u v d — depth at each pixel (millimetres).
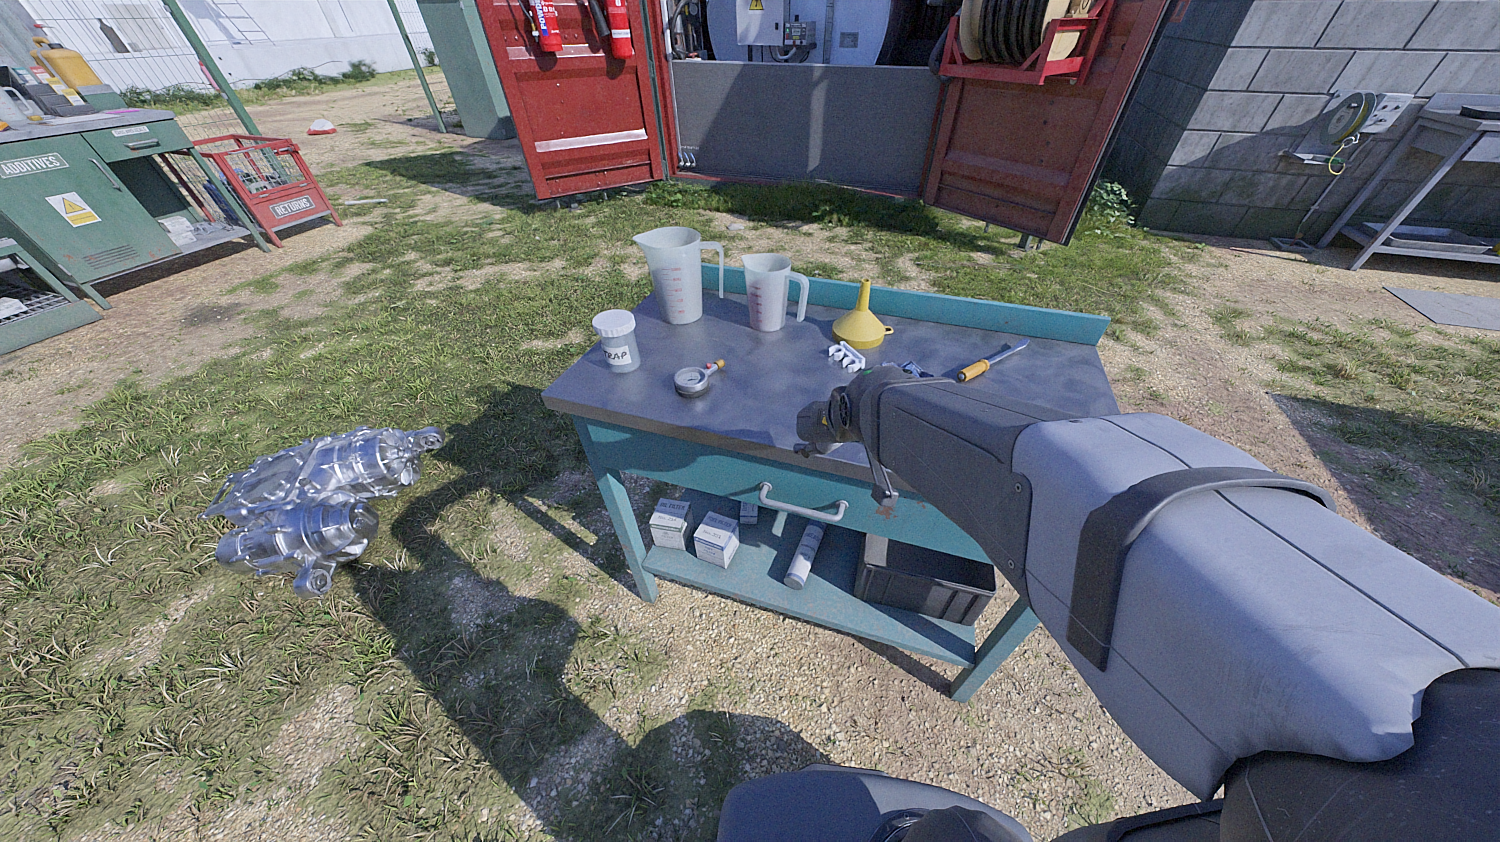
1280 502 137
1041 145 2961
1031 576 176
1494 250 2997
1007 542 187
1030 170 3059
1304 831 91
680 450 837
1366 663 96
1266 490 141
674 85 4048
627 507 1116
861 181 4098
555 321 2596
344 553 1410
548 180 3796
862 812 450
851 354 894
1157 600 126
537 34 3150
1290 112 3094
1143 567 130
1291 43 2902
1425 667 95
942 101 3365
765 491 814
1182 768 123
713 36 4244
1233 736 109
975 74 2628
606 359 862
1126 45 2443
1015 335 975
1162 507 132
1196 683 117
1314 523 129
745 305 1074
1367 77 2899
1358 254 3123
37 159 2453
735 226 3743
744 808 453
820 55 4093
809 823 444
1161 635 125
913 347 941
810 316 1036
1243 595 111
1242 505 136
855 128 3850
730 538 1208
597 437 889
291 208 3507
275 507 1357
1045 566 167
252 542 1338
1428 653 97
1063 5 2296
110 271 2755
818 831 440
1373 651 98
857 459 709
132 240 2808
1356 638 100
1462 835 75
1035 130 2951
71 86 2738
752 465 802
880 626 1132
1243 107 3144
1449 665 96
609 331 806
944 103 3288
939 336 972
